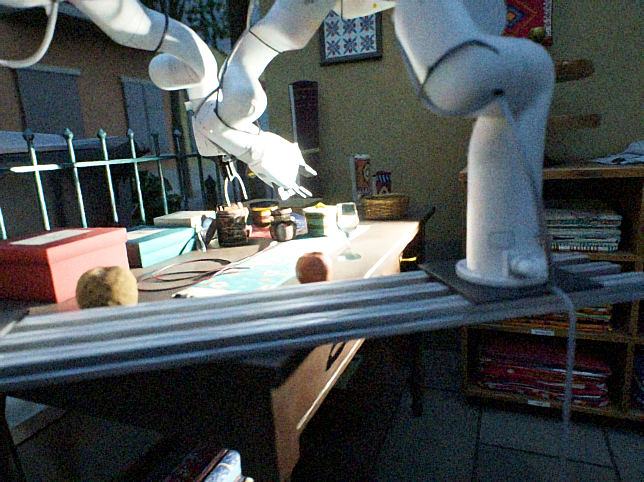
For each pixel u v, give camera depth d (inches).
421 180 80.09
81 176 62.99
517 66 20.57
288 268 33.80
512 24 66.60
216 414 24.02
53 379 18.84
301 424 25.62
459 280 24.60
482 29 22.84
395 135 80.03
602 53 66.07
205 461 45.22
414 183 80.68
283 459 22.69
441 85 20.97
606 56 65.98
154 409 25.77
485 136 23.18
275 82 86.31
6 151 58.09
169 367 21.83
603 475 52.94
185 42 33.58
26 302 30.00
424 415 66.35
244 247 42.38
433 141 77.82
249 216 60.12
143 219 54.50
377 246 39.60
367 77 79.59
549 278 20.63
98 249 32.26
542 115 22.17
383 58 77.84
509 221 22.93
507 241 23.18
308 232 44.74
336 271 32.78
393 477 54.62
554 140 70.91
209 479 41.88
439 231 80.93
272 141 37.88
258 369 19.78
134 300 26.23
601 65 66.44
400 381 61.91
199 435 24.87
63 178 62.35
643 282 23.83
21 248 29.19
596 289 23.32
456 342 84.41
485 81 19.77
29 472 39.39
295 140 81.18
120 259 34.47
